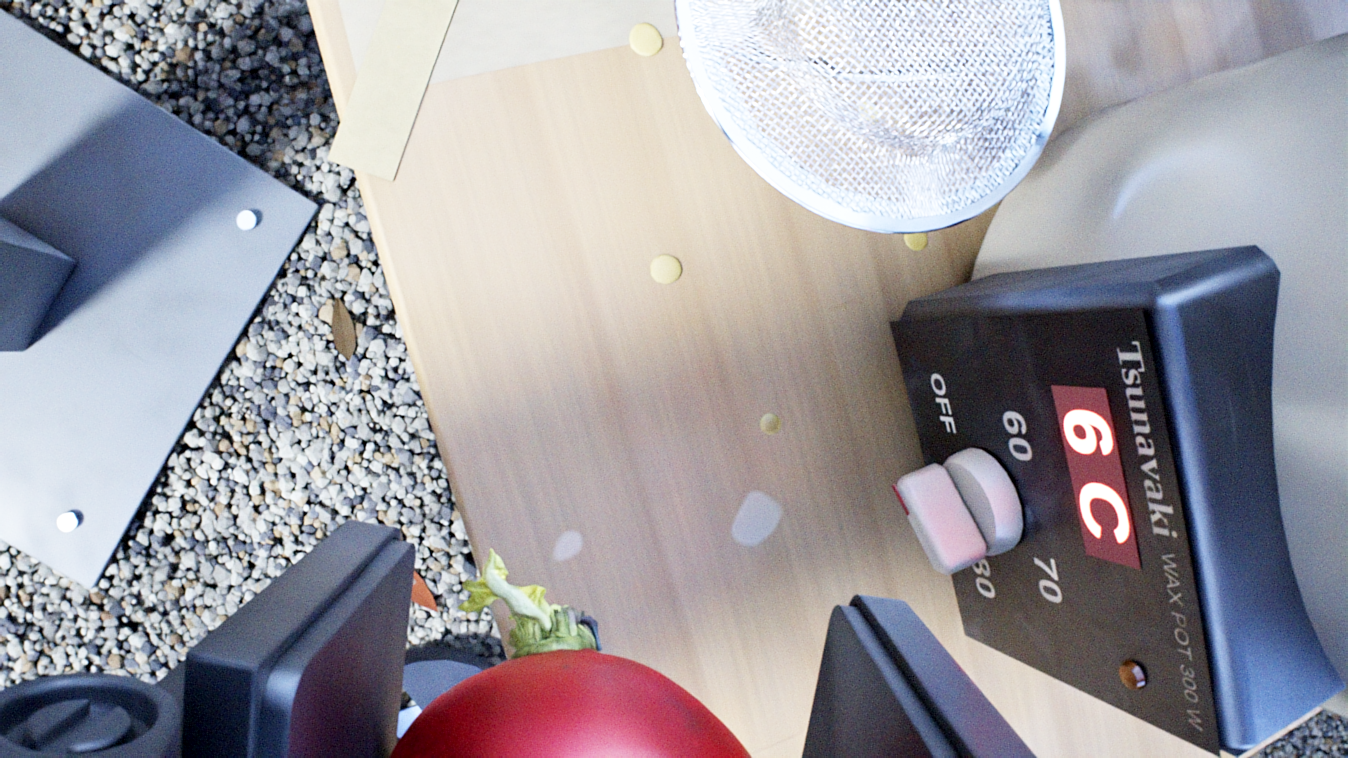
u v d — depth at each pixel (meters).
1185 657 0.180
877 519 0.288
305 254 0.894
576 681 0.088
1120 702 0.205
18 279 0.717
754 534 0.277
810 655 0.284
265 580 0.896
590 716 0.083
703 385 0.272
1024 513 0.222
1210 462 0.168
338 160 0.242
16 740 0.051
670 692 0.091
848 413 0.284
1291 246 0.170
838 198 0.226
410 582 0.096
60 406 0.829
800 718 0.284
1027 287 0.213
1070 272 0.218
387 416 0.926
